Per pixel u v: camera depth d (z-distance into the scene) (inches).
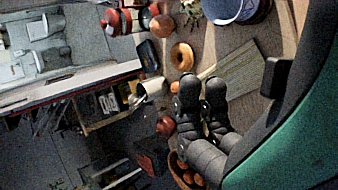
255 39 18.97
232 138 6.24
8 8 79.06
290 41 16.38
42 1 88.35
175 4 25.44
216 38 22.52
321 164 2.07
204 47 24.31
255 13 16.69
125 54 100.31
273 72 2.50
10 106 58.00
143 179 140.40
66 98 86.73
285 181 2.54
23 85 85.59
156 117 97.01
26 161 156.45
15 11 81.79
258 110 21.34
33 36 159.66
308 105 1.99
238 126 24.21
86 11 121.98
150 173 74.52
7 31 152.72
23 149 156.01
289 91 2.35
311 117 1.98
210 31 22.82
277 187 2.69
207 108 6.89
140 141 83.39
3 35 150.95
